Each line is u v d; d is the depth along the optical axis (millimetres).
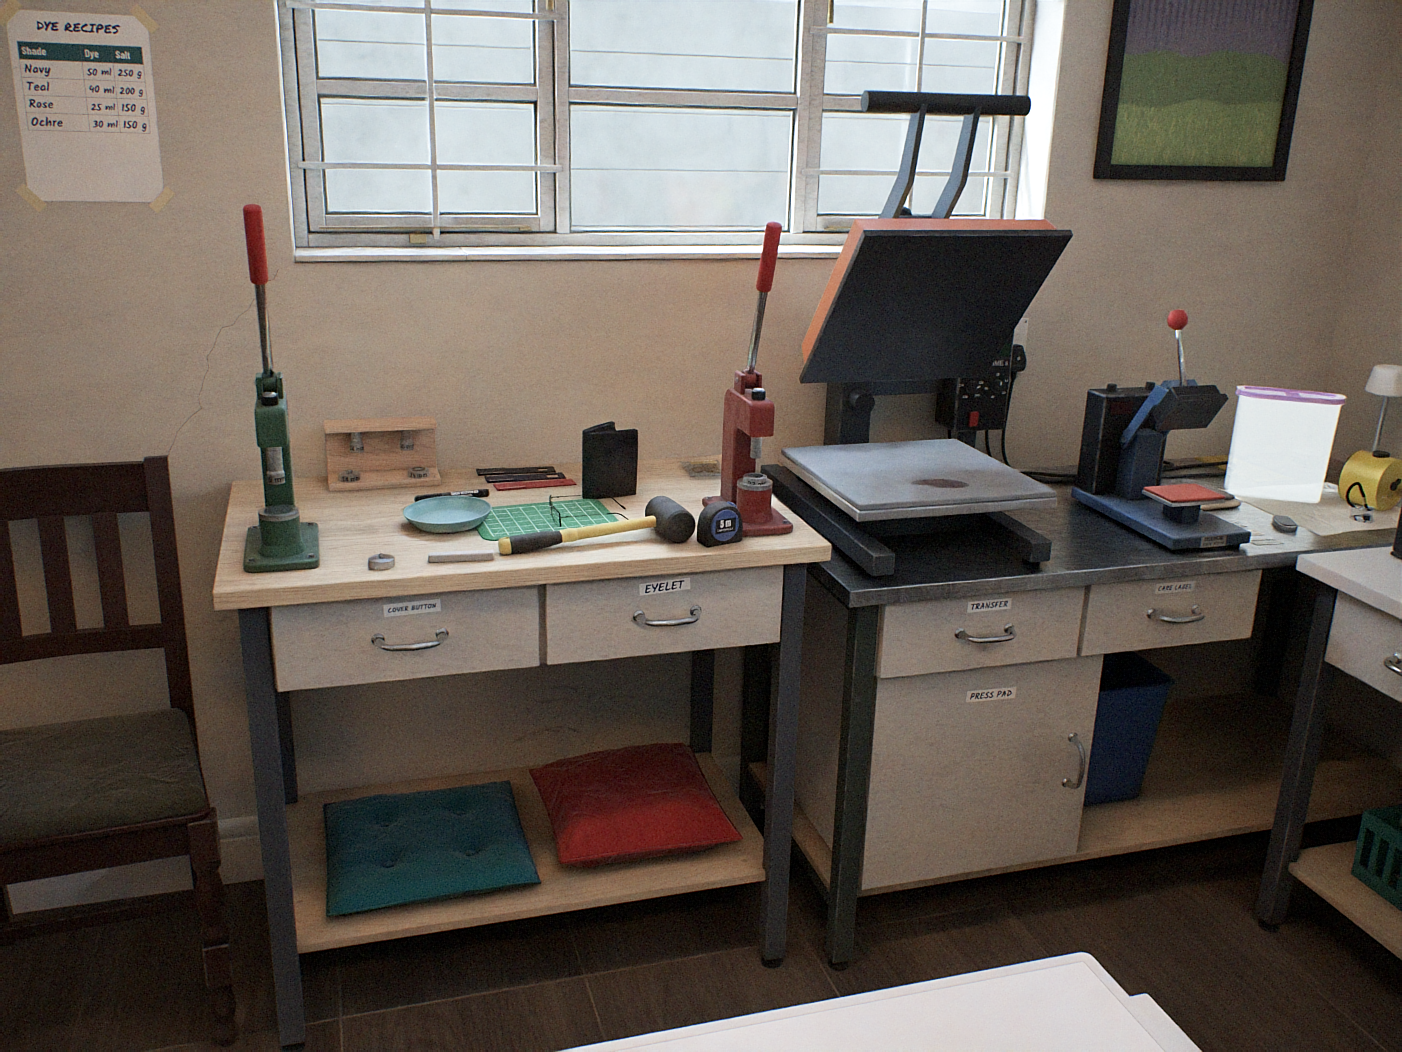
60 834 1907
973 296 2179
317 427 2343
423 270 2311
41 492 2152
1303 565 2289
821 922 2486
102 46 2052
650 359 2491
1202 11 2600
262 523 1894
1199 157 2704
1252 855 2756
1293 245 2854
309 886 2220
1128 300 2772
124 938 2381
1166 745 2893
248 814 2539
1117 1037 945
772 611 2100
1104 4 2541
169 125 2117
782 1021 951
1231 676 3204
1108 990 995
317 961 2333
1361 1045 2194
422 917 2144
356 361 2326
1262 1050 2176
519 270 2362
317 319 2283
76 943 2363
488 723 2633
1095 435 2498
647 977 2315
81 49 2045
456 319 2356
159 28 2069
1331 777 2772
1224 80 2664
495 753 2659
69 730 2147
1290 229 2838
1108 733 2562
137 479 2190
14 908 2440
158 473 2195
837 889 2288
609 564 1965
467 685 2592
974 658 2202
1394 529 2459
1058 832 2412
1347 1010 2281
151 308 2196
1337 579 2213
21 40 2017
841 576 2127
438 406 2397
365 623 1899
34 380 2177
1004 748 2310
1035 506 2183
